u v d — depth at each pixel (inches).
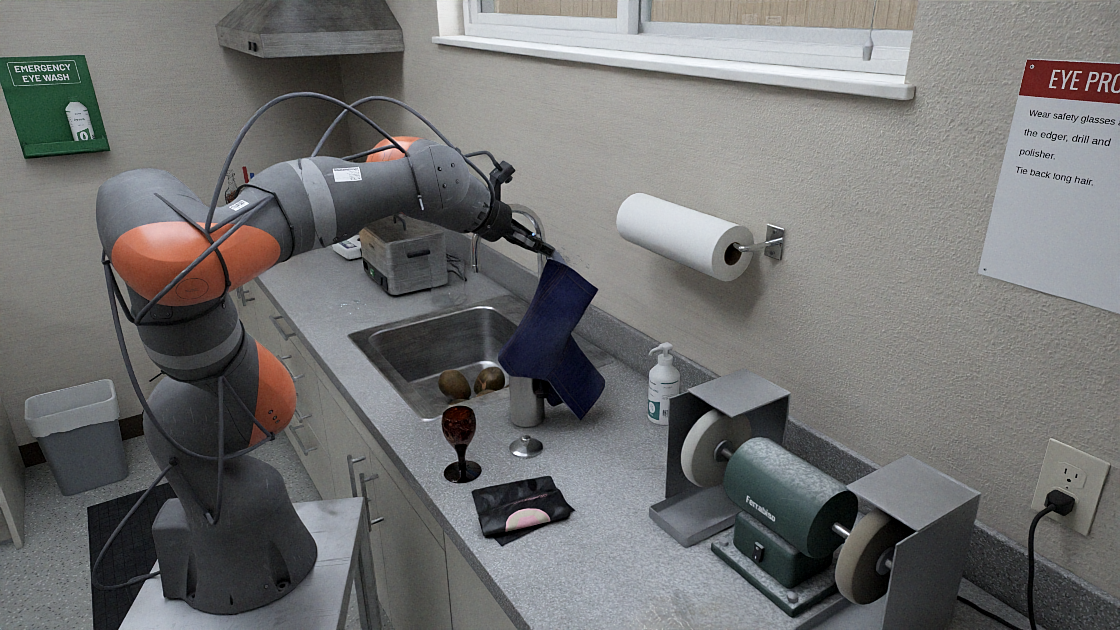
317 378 85.95
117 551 100.95
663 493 53.34
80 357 118.94
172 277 37.43
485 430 61.25
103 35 107.42
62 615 91.65
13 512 102.24
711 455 48.39
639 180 64.48
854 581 38.43
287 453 121.77
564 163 73.98
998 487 43.17
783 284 53.24
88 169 111.49
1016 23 36.99
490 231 51.79
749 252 53.43
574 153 72.07
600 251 72.08
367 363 72.59
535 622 42.78
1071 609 40.65
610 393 66.51
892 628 38.40
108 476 114.65
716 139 55.61
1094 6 34.24
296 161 43.65
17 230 109.35
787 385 55.16
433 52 93.81
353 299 87.69
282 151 125.16
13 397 115.89
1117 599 39.01
